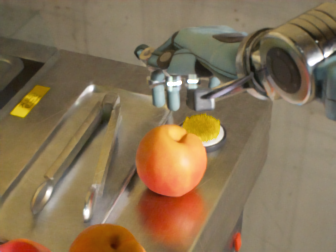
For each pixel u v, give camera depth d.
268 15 1.075
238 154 0.962
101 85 1.067
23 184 0.931
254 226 1.333
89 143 0.986
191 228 0.867
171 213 0.887
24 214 0.891
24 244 0.761
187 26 1.147
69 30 1.250
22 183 0.931
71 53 1.162
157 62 0.791
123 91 1.056
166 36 1.174
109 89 1.064
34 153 0.960
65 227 0.871
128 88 1.084
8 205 0.904
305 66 0.589
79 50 1.266
